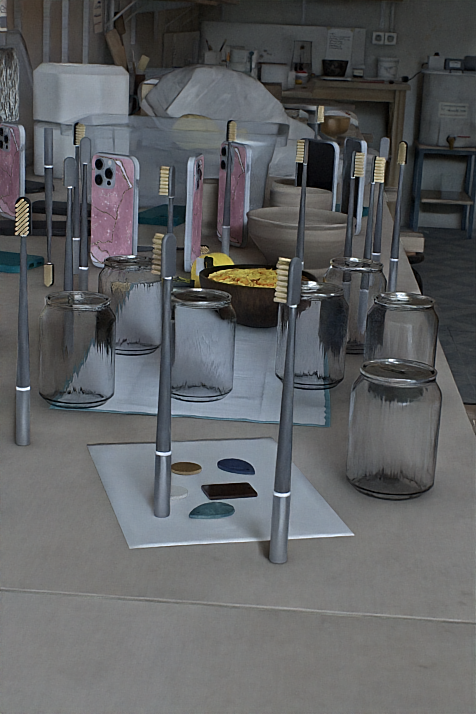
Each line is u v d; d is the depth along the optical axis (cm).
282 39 741.5
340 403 111.4
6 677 63.1
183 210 210.7
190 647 67.0
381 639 68.9
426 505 88.5
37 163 253.3
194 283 151.9
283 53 743.5
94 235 164.8
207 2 503.0
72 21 360.7
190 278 161.4
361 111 750.5
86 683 62.9
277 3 737.6
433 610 72.6
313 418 106.5
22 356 94.8
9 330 131.0
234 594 73.4
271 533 77.6
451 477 94.3
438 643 68.7
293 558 78.7
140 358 122.4
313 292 113.0
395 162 707.5
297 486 90.9
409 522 85.3
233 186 184.0
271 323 134.2
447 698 63.1
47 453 95.2
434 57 715.3
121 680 63.3
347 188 202.8
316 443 100.5
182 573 75.8
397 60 728.3
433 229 756.6
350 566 78.0
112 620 69.5
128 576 75.1
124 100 252.2
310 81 683.7
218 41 744.1
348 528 83.8
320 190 188.3
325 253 164.1
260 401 110.5
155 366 119.8
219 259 149.6
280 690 63.1
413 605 73.1
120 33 420.3
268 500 88.0
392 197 278.4
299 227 149.2
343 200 204.6
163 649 66.6
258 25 740.3
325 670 65.3
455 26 734.8
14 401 107.4
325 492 90.1
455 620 71.7
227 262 150.2
